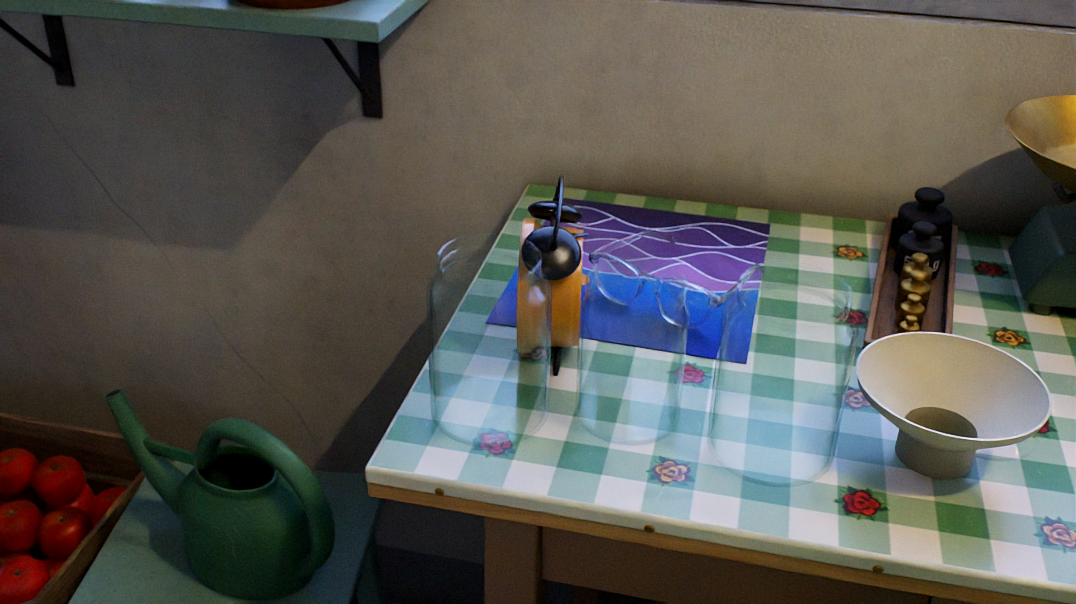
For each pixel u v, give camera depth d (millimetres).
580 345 961
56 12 1129
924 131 1145
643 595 872
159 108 1360
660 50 1169
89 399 1656
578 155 1254
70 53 1351
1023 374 818
